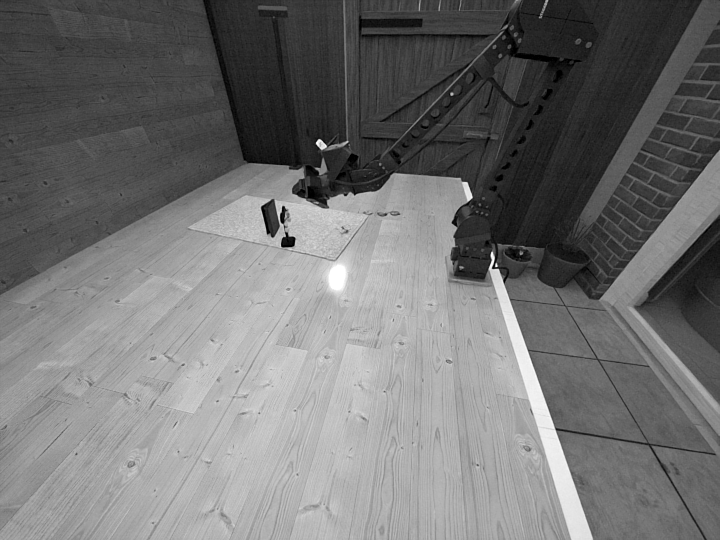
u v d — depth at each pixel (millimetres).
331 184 652
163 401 460
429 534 331
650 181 1562
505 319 625
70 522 334
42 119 702
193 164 1220
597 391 1389
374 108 1765
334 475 379
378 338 574
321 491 365
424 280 733
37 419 432
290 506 351
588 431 1234
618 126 1629
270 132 2020
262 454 399
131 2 873
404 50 1551
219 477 375
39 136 701
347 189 654
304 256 819
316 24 1574
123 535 326
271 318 616
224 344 557
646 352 1583
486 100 1615
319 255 817
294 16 1573
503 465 391
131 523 335
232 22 1634
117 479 371
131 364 516
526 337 1669
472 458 398
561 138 1721
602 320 1789
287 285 710
